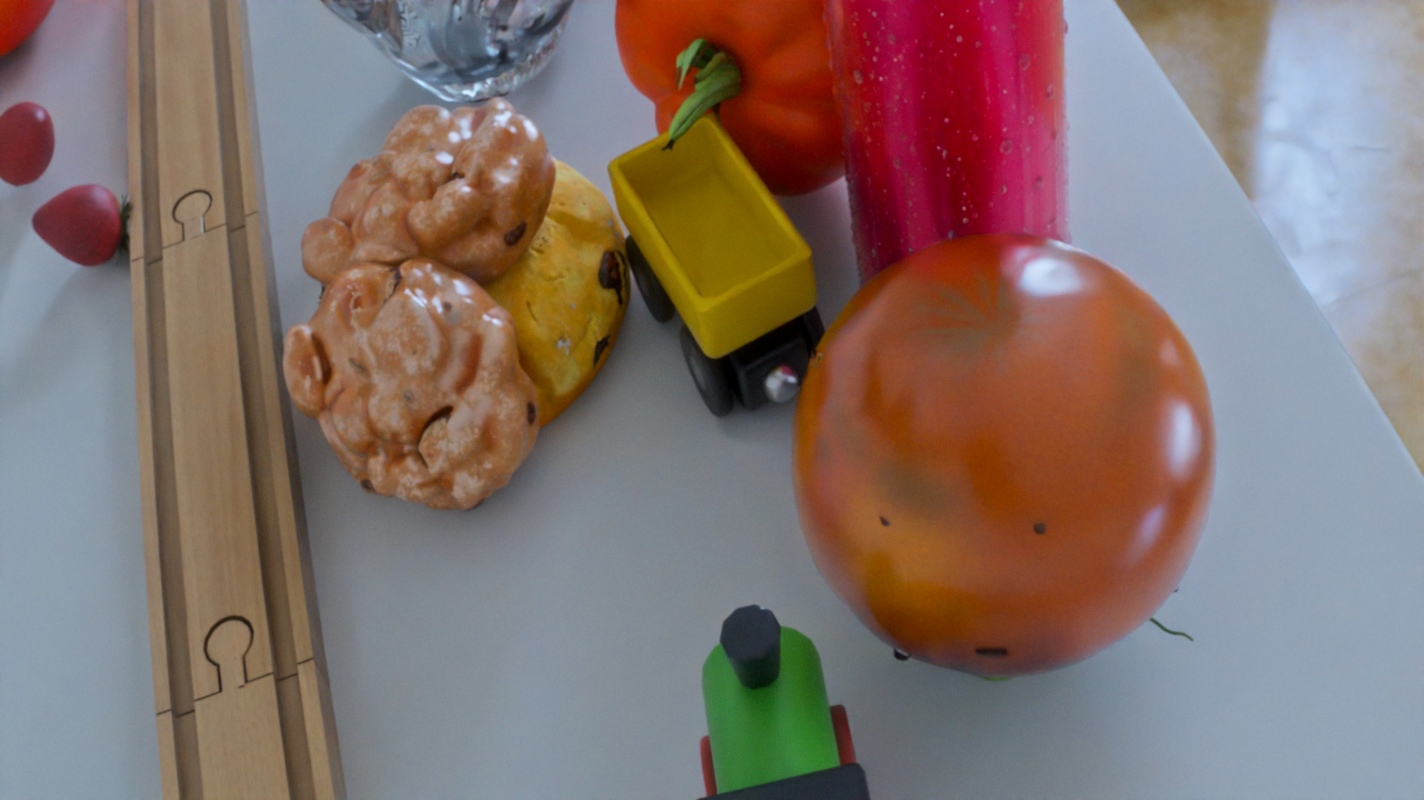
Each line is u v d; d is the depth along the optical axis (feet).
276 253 1.584
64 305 1.595
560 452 1.386
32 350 1.566
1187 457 1.068
